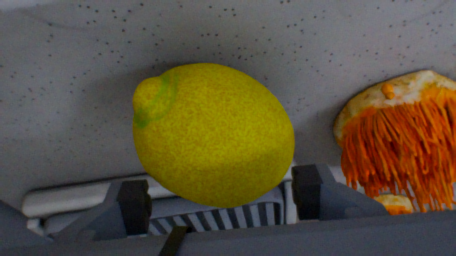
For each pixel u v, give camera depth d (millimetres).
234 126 169
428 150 210
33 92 214
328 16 189
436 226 110
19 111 227
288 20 189
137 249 111
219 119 167
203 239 113
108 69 205
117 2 170
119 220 150
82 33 183
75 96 221
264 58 210
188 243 112
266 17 186
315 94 243
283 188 308
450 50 220
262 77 223
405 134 215
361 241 107
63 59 195
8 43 183
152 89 171
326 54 212
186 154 168
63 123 241
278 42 201
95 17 176
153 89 171
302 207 154
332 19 191
